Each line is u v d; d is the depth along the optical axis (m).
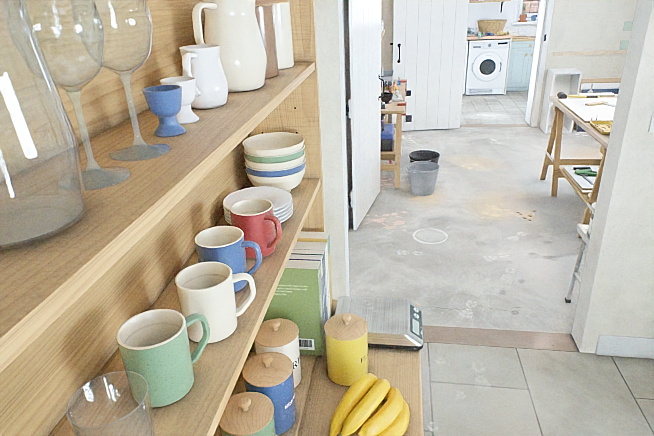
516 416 2.297
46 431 0.609
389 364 1.310
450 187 4.801
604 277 2.472
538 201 4.426
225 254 0.831
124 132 0.693
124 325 0.642
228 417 0.961
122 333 0.637
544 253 3.605
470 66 8.255
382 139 5.419
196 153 0.594
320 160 1.346
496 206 4.365
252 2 0.887
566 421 2.263
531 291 3.182
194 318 0.662
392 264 3.546
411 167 4.736
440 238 3.871
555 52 6.151
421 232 3.975
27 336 0.309
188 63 0.747
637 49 2.095
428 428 2.252
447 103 6.485
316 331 1.291
